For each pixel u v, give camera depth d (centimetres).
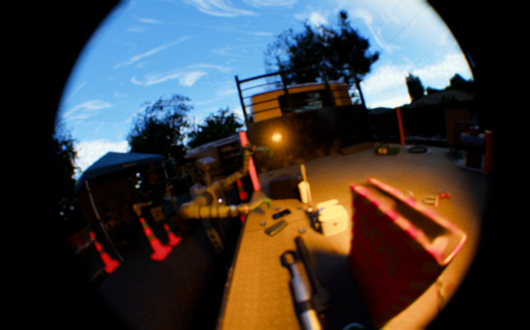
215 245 101.5
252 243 56.2
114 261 83.0
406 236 9.1
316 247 44.4
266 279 34.4
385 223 14.2
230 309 22.5
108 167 140.4
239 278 35.9
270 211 84.9
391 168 86.4
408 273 6.8
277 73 189.3
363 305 15.1
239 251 51.6
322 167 155.2
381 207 15.4
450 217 16.7
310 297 22.1
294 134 207.2
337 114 204.5
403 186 56.4
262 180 168.6
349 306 16.8
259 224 72.1
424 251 5.5
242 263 43.8
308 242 48.6
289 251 43.5
